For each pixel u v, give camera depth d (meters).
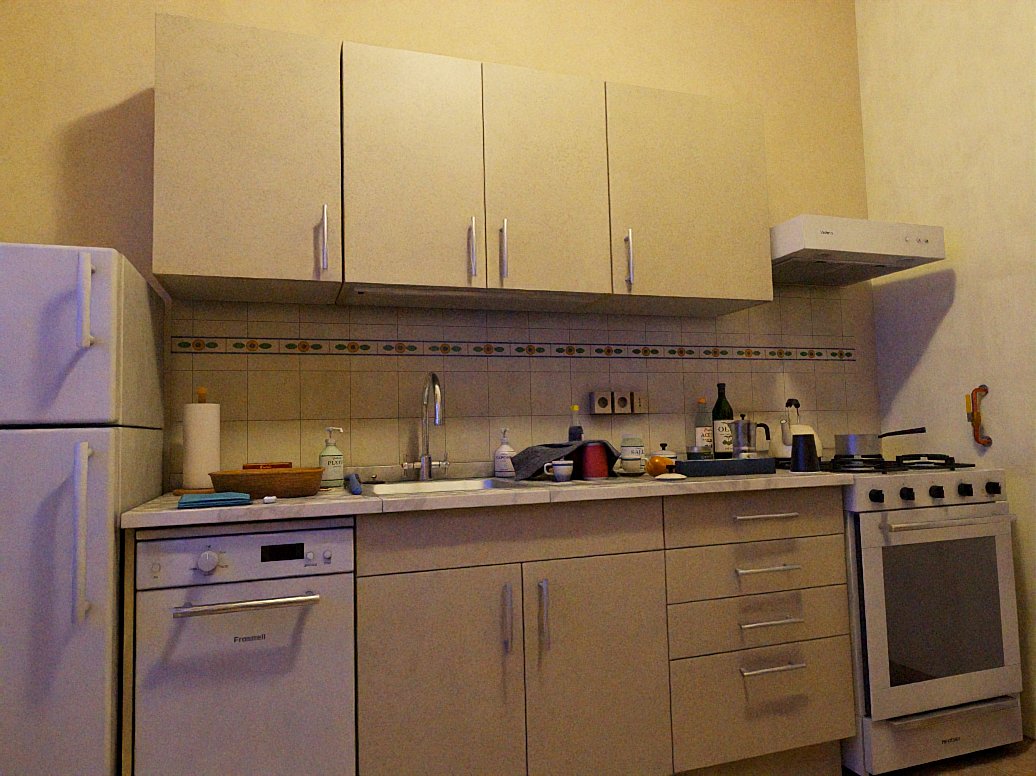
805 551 1.964
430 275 1.931
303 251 1.826
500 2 2.425
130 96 2.024
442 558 1.633
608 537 1.773
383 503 1.560
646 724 1.768
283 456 2.077
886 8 2.797
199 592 1.455
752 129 2.323
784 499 1.954
